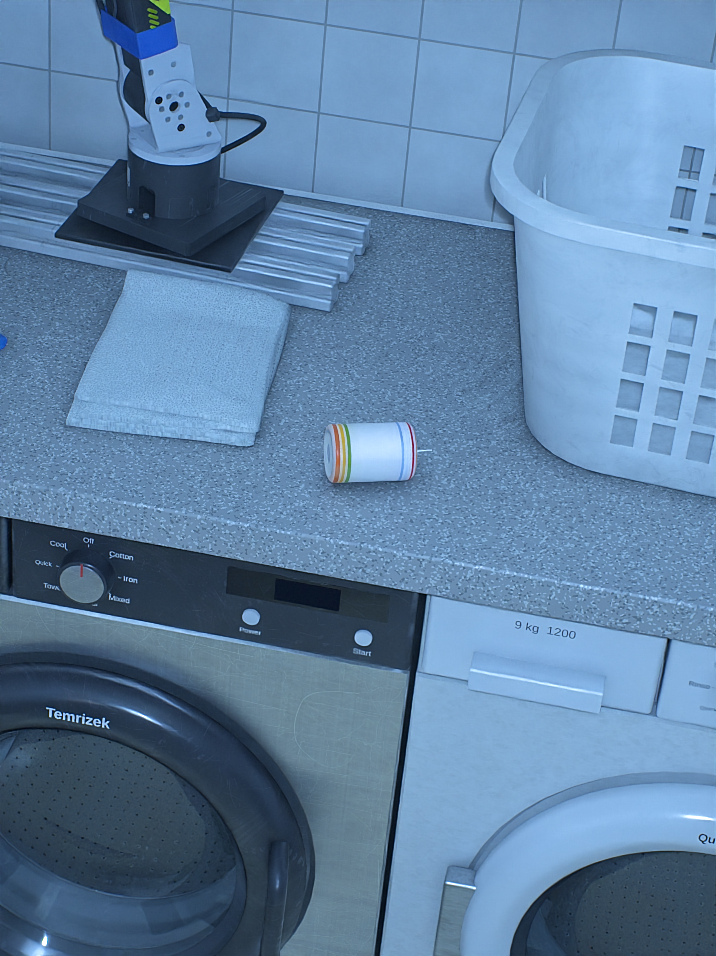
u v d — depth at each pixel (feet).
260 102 7.209
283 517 5.721
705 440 6.213
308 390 6.286
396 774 6.396
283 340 6.495
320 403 6.230
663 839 6.112
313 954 6.894
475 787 6.351
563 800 6.348
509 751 6.246
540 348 5.873
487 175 7.196
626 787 6.192
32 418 6.030
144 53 6.424
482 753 6.270
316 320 6.646
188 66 6.554
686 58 6.427
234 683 6.307
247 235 6.838
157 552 6.069
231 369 6.220
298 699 6.293
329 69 7.092
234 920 6.715
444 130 7.134
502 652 6.027
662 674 6.042
